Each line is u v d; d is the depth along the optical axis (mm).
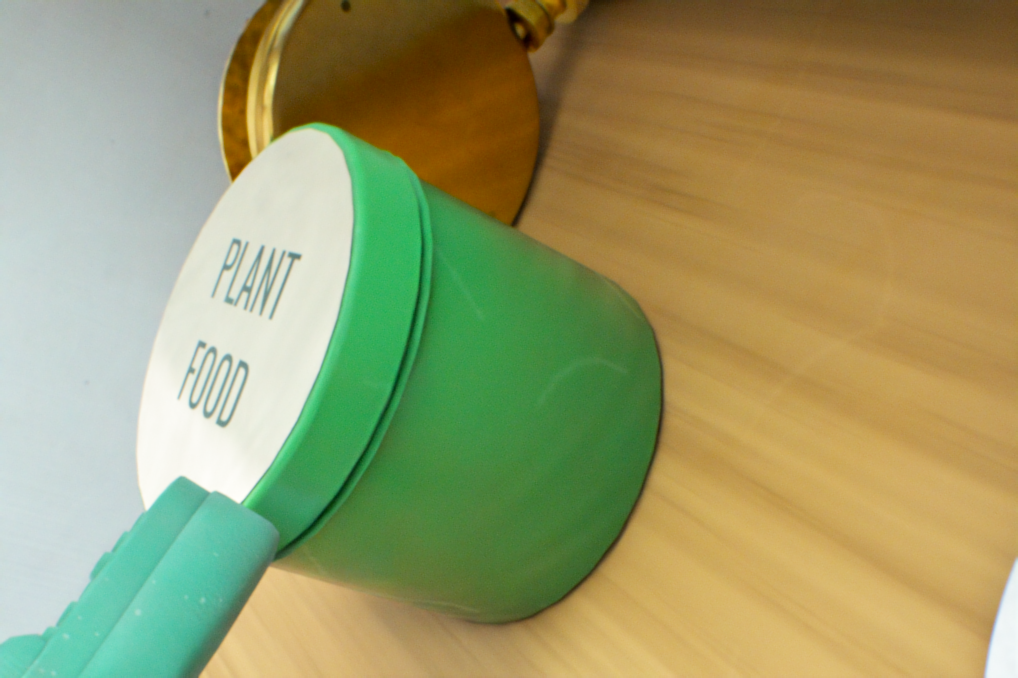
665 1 265
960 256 186
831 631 187
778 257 217
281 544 208
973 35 195
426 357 197
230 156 273
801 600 193
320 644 314
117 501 575
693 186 241
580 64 286
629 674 220
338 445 193
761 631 198
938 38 201
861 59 214
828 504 194
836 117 215
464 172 276
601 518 226
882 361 193
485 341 204
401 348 192
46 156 494
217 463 211
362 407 192
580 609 236
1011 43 189
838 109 215
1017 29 188
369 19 255
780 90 228
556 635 239
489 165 279
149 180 516
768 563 201
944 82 197
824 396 200
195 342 235
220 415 215
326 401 188
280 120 251
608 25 281
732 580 206
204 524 96
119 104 497
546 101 294
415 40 262
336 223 197
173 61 499
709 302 229
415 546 216
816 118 219
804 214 215
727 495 212
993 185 185
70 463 556
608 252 258
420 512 209
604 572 233
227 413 213
